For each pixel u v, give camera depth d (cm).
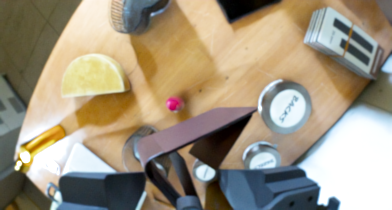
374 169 18.6
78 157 30.8
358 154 22.8
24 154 23.7
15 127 104.1
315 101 30.2
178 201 7.0
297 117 28.0
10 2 105.1
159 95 31.3
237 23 27.7
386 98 23.4
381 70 27.8
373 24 25.4
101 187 8.0
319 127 31.4
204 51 29.1
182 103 27.3
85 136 34.3
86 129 33.8
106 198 8.0
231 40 28.5
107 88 28.4
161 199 37.2
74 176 7.8
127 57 29.9
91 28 28.7
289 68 29.1
